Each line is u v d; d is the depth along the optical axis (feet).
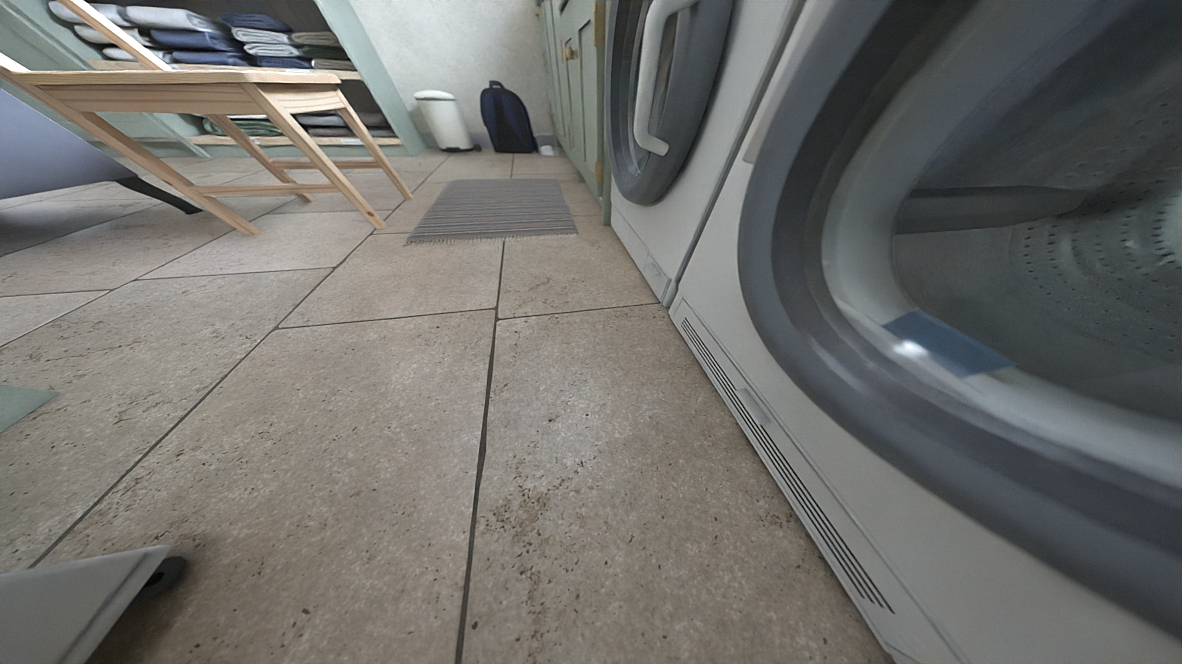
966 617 0.543
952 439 0.428
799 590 0.863
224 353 1.525
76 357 1.474
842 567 0.822
